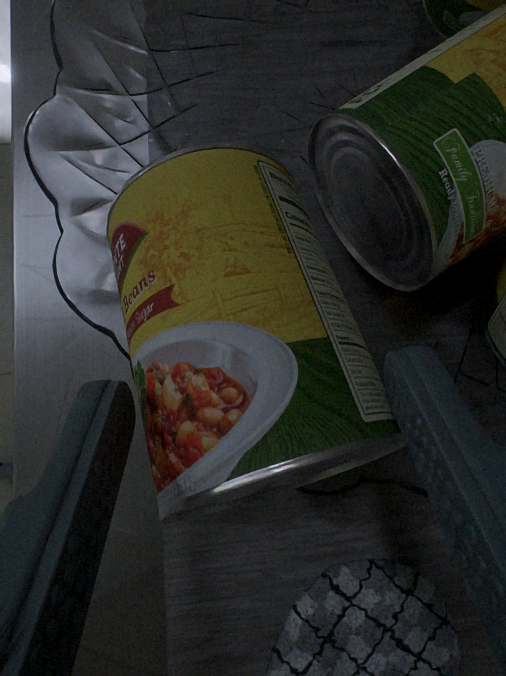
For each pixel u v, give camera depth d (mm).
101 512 91
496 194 140
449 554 195
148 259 125
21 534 76
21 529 77
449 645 175
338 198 186
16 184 205
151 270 123
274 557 192
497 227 153
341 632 175
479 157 134
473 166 134
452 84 136
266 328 107
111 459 99
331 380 105
